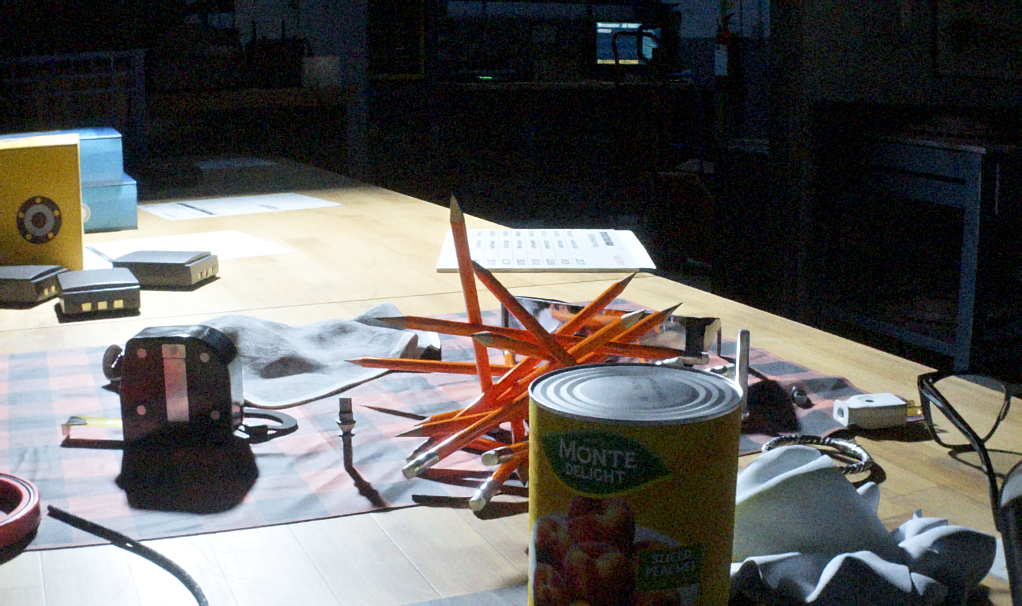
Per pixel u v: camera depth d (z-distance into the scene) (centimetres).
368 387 79.5
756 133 751.3
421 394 78.0
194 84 289.0
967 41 274.8
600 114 843.5
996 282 304.4
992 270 302.8
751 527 46.6
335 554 52.6
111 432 69.2
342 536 54.6
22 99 231.7
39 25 290.3
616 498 38.8
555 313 78.6
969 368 225.8
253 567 50.9
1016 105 296.1
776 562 43.6
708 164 663.7
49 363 85.3
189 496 59.1
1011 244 304.3
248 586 49.0
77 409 73.7
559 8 815.1
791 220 271.5
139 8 303.0
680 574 39.5
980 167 217.3
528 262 125.7
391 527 55.8
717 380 43.0
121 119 239.1
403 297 110.2
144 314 103.0
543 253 131.5
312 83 298.3
